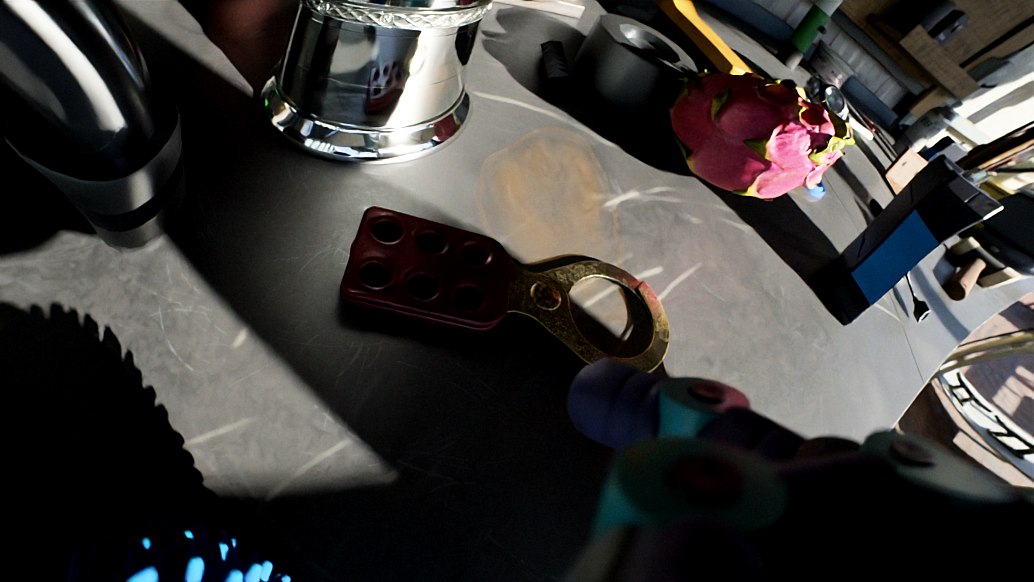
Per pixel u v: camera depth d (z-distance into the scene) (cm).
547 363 17.3
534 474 14.9
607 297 20.1
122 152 10.3
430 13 14.9
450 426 14.8
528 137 24.0
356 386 14.4
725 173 23.4
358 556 11.6
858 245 27.7
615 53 26.8
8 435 9.0
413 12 14.5
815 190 35.0
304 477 12.3
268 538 10.7
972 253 60.9
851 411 22.8
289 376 13.7
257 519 10.9
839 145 18.8
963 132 150.0
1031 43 100.0
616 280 20.2
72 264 11.6
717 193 28.1
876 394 25.0
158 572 5.5
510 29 30.6
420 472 13.7
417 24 15.2
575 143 25.2
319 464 12.7
